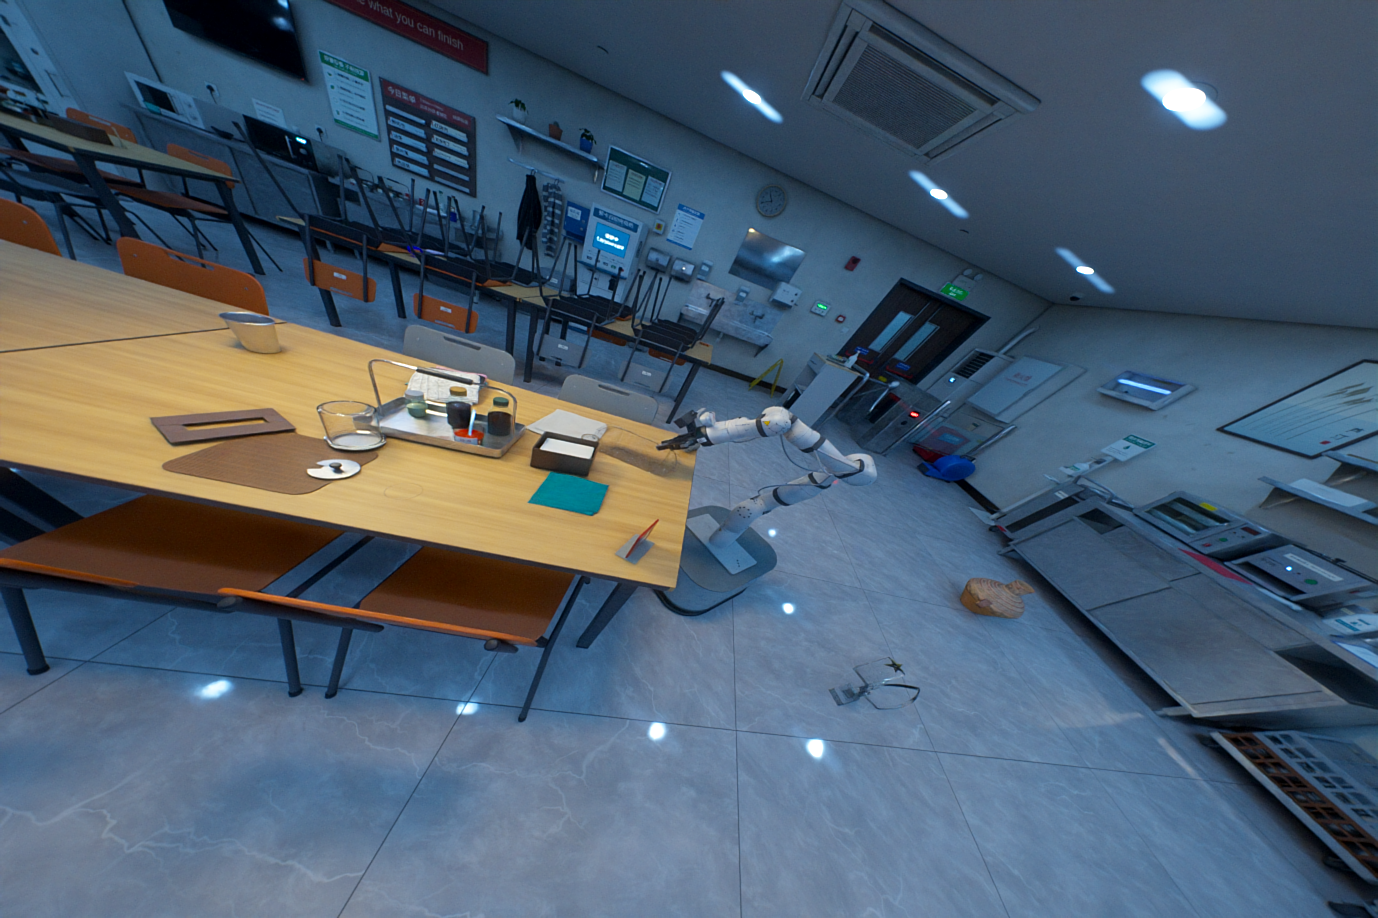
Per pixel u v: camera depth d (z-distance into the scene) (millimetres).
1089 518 2604
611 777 868
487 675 961
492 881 680
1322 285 1840
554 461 789
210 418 607
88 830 588
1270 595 1729
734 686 1167
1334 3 816
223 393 676
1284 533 2011
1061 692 1679
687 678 1138
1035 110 1450
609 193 3448
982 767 1219
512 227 3718
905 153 2085
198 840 613
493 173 3393
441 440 735
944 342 4542
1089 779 1323
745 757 1002
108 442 520
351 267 3436
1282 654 1561
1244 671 1606
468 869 682
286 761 719
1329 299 1935
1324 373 2127
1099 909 978
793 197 3416
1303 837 1429
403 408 819
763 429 803
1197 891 1108
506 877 689
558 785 824
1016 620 2079
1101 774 1360
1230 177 1401
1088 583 2211
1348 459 1799
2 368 564
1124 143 1439
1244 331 2517
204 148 3007
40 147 2936
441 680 918
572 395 1263
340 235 1870
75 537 614
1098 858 1092
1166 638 1851
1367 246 1474
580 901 694
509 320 2234
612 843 775
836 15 1339
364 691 850
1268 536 1854
